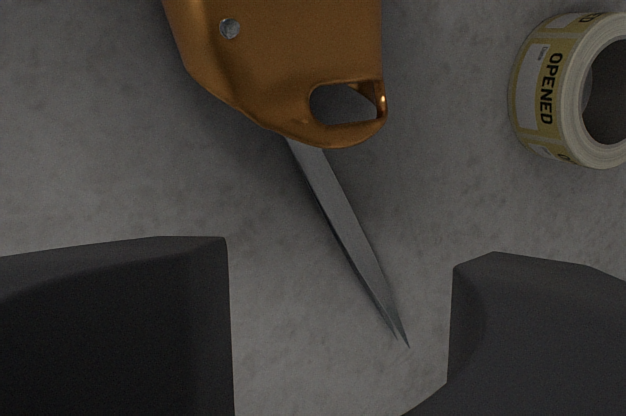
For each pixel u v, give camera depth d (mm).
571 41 228
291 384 235
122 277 70
